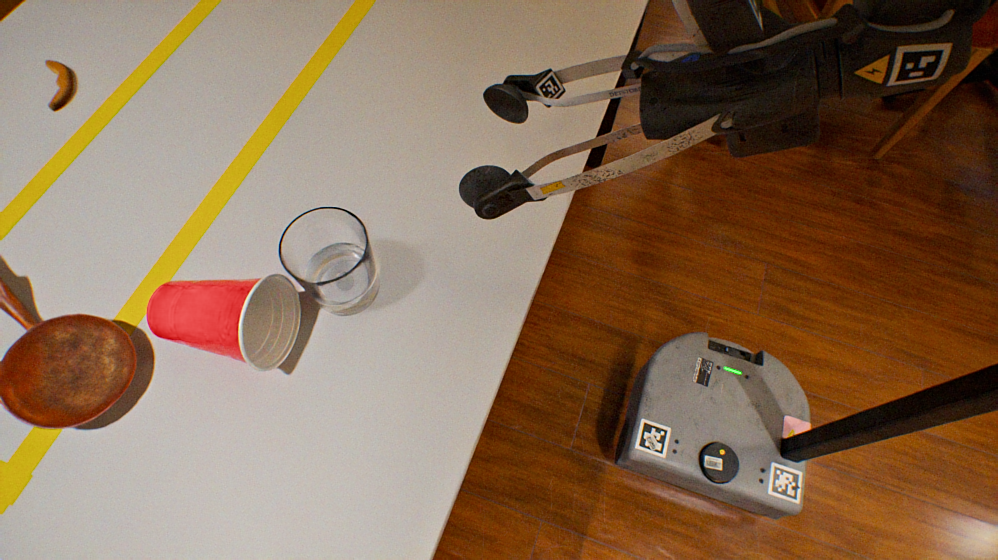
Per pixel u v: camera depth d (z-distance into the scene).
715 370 1.125
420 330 0.573
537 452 1.195
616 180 1.529
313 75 0.729
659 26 1.818
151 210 0.628
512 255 0.616
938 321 1.367
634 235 1.450
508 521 1.131
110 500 0.490
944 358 1.323
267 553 0.476
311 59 0.742
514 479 1.169
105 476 0.499
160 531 0.481
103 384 0.530
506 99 0.438
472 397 0.543
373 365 0.555
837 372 1.298
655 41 1.785
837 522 1.149
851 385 1.285
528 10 0.800
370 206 0.640
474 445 0.524
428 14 0.789
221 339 0.490
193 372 0.545
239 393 0.537
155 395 0.534
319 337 0.566
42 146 0.664
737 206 1.503
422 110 0.708
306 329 0.569
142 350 0.554
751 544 1.126
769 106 0.299
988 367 0.619
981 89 1.740
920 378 1.298
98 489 0.494
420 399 0.541
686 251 1.434
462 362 0.559
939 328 1.358
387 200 0.644
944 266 1.439
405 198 0.646
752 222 1.481
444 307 0.586
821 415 1.251
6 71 0.717
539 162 0.373
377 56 0.748
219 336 0.491
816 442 0.938
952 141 1.637
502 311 0.586
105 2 0.781
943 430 1.244
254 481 0.502
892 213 1.510
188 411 0.528
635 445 1.053
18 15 0.765
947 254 1.456
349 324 0.573
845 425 0.868
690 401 1.094
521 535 1.120
